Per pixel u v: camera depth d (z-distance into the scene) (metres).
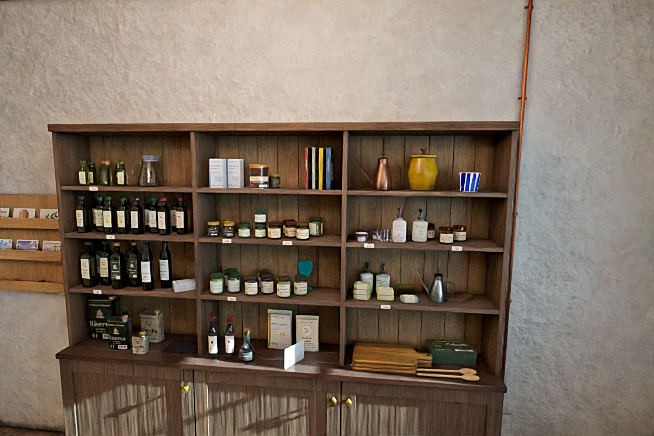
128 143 2.182
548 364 2.065
